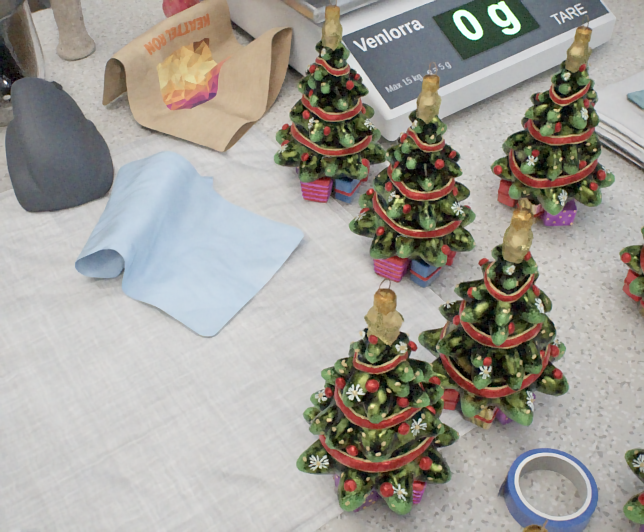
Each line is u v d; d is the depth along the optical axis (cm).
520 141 59.5
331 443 41.8
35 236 63.1
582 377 52.3
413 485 44.3
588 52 53.8
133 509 46.5
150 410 51.3
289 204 64.9
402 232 54.6
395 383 39.2
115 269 58.9
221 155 69.7
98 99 76.5
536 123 58.2
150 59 72.0
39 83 65.5
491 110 73.5
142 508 46.5
